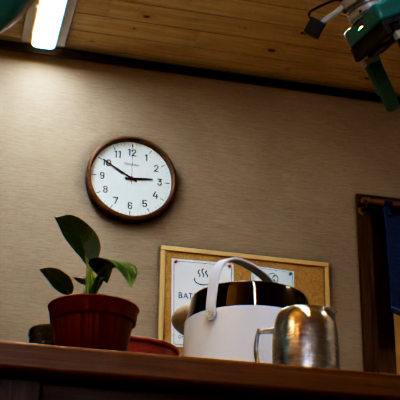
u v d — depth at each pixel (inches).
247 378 45.66
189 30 147.28
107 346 48.30
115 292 140.24
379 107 161.47
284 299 56.15
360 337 146.17
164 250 143.51
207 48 151.29
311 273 147.69
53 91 149.36
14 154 144.31
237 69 156.22
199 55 152.97
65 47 151.57
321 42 149.51
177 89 154.26
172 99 153.43
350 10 61.22
